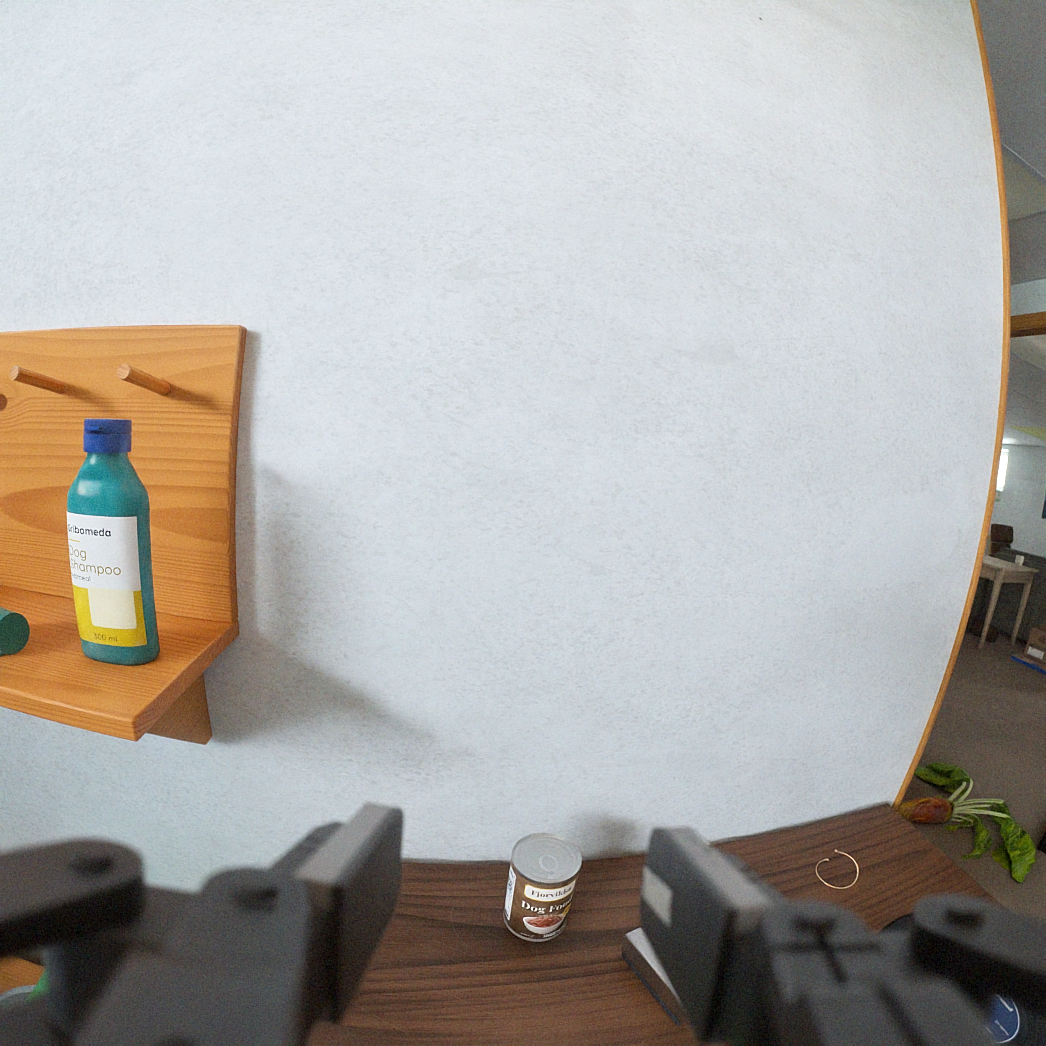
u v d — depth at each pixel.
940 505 0.583
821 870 0.530
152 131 0.366
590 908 0.489
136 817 0.495
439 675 0.516
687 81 0.437
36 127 0.332
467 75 0.408
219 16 0.347
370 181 0.419
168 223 0.392
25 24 0.293
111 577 0.316
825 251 0.495
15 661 0.285
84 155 0.355
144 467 0.416
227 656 0.479
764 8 0.425
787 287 0.496
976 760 1.725
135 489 0.323
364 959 0.054
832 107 0.462
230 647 0.478
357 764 0.522
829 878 0.513
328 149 0.405
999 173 0.506
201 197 0.393
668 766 0.581
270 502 0.461
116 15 0.320
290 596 0.479
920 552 0.589
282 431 0.451
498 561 0.503
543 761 0.553
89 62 0.328
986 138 0.498
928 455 0.565
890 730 0.645
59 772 0.469
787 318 0.502
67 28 0.309
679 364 0.494
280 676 0.492
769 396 0.515
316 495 0.466
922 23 0.450
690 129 0.449
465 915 0.465
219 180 0.393
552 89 0.423
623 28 0.415
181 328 0.400
